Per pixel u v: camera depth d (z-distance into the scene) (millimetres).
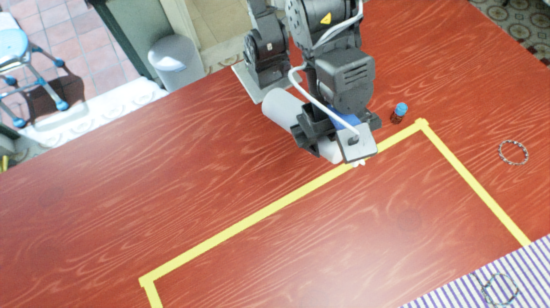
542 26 2132
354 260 679
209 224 721
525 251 673
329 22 394
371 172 760
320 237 701
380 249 686
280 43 714
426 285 654
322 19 385
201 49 2145
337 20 398
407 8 980
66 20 2308
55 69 2118
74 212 743
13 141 1896
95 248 707
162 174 776
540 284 645
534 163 756
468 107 826
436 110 825
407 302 642
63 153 809
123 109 1964
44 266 694
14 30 1787
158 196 753
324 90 410
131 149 807
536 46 2063
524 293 640
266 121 828
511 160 761
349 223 711
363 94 402
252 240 703
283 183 756
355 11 391
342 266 674
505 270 659
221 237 708
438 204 723
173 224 724
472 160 764
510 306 631
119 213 738
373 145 392
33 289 675
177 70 1618
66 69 2114
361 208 725
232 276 673
